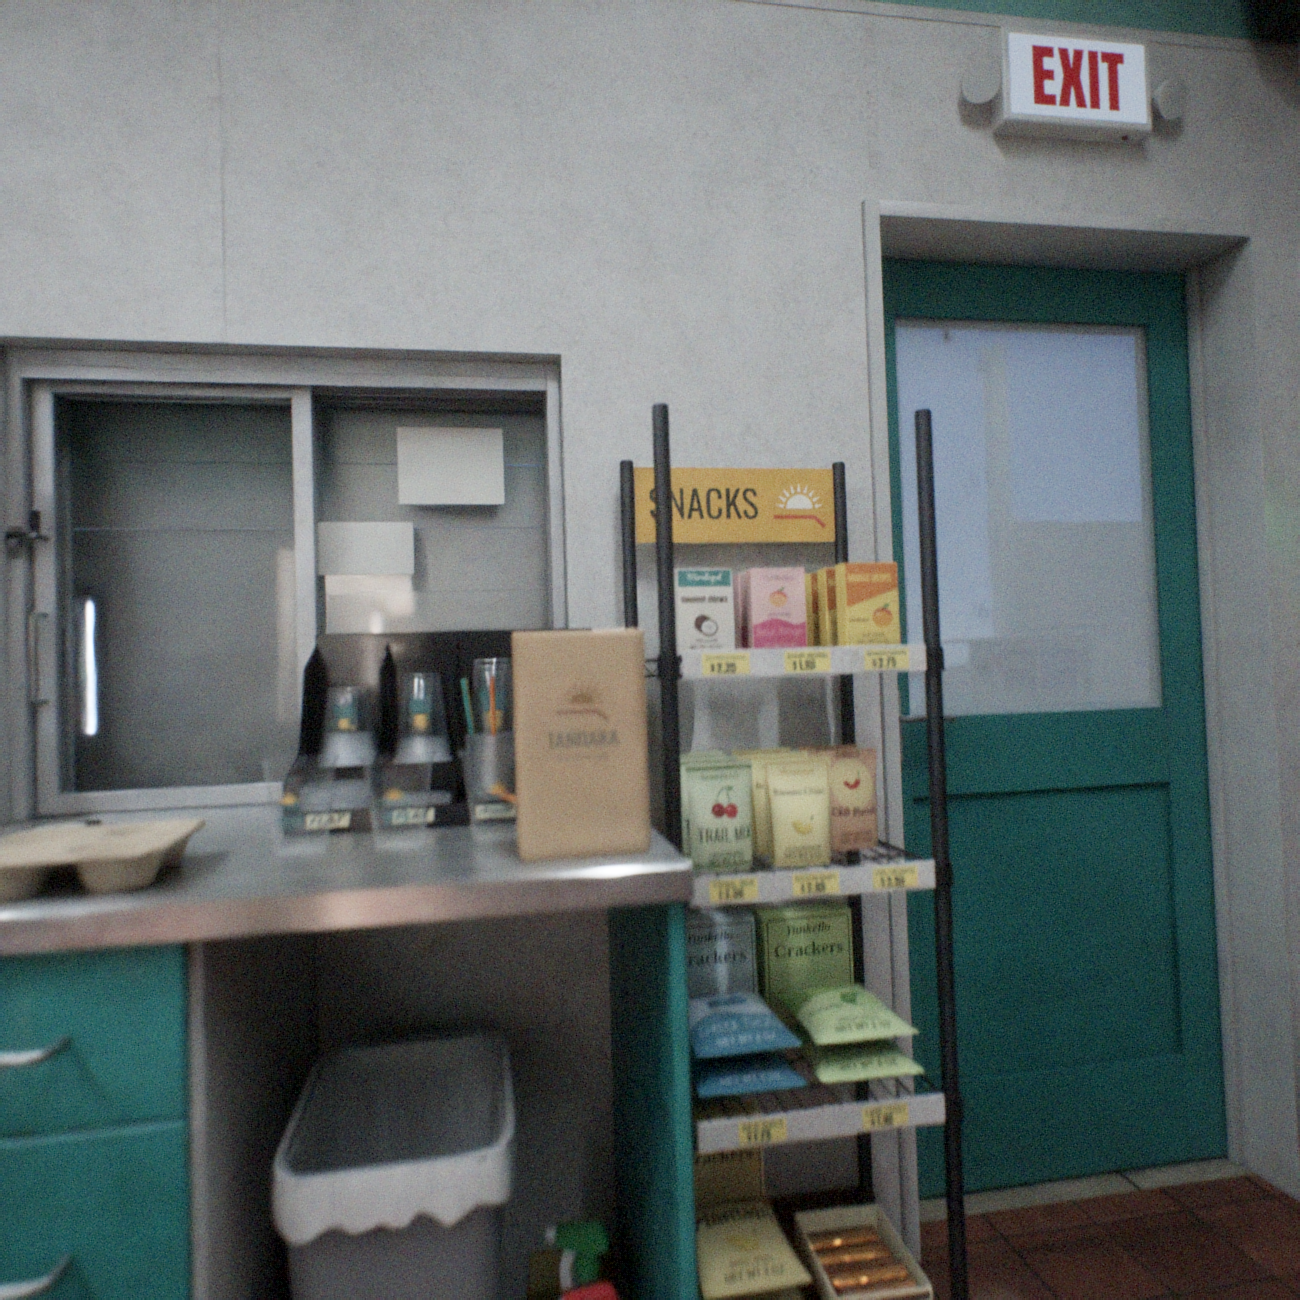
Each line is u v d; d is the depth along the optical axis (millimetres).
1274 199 1907
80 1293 889
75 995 897
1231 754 1963
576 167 1645
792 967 1563
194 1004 936
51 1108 890
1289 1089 1843
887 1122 1276
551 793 1040
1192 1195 1866
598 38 1660
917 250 1888
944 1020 1304
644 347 1657
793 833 1316
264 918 913
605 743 1052
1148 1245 1711
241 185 1542
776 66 1720
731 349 1686
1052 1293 1592
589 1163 1579
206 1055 947
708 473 1618
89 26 1508
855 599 1345
